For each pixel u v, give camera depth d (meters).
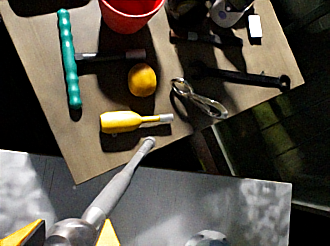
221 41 0.551
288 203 0.711
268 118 1.038
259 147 1.425
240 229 0.670
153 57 0.520
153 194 0.624
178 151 1.313
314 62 1.118
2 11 0.460
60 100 0.470
